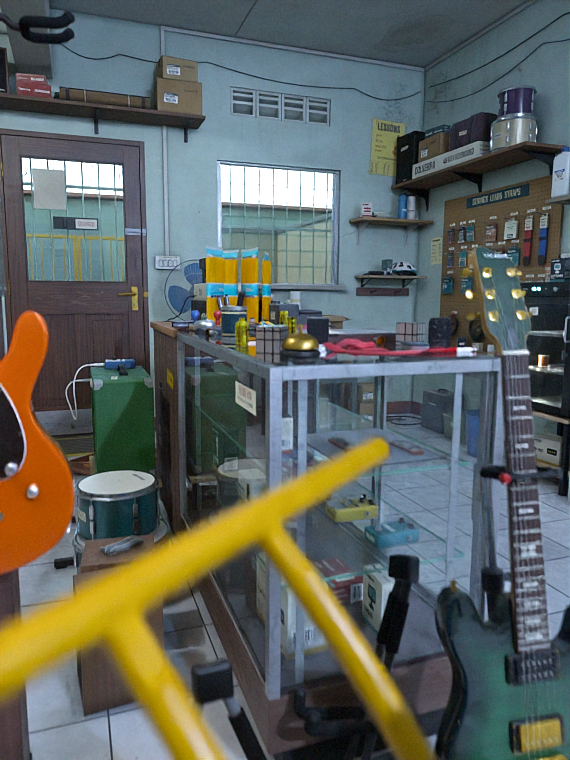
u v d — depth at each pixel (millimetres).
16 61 3508
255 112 4276
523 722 888
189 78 3857
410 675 1282
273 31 4037
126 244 4088
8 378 828
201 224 4244
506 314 930
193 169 4172
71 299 4015
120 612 247
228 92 4181
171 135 4089
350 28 3984
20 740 1054
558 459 3140
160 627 1461
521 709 897
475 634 887
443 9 3711
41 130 3809
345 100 4488
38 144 3817
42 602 1929
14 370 829
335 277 4697
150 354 4247
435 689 1312
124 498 1820
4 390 827
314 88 4392
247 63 4199
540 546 905
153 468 2250
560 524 2616
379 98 4581
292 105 4390
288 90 4327
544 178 3520
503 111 3503
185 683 1532
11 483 847
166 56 3776
